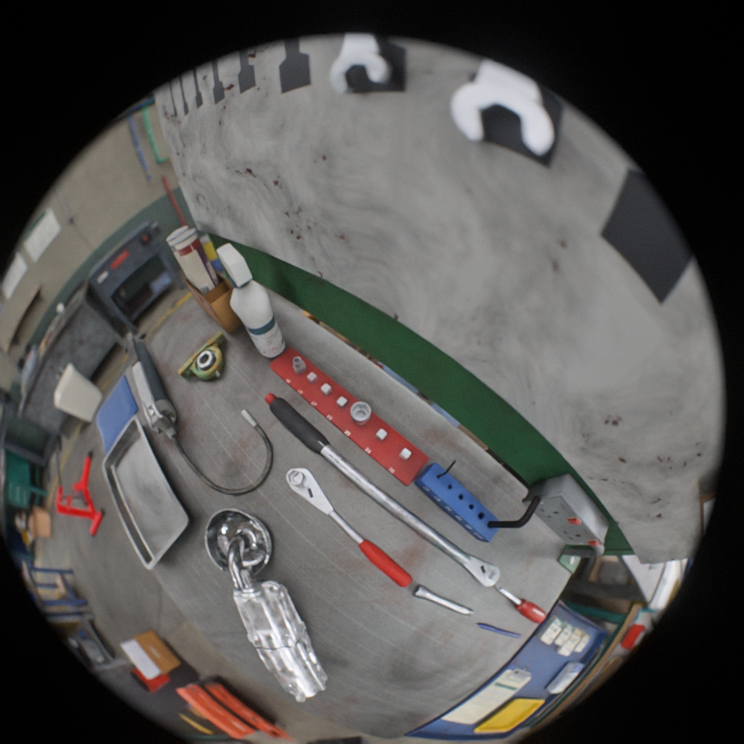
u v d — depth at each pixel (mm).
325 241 212
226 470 380
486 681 188
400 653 245
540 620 212
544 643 216
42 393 786
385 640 260
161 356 487
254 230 271
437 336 215
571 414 144
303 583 307
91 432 1298
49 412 927
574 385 127
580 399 129
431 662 229
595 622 528
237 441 400
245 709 360
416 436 399
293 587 304
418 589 295
